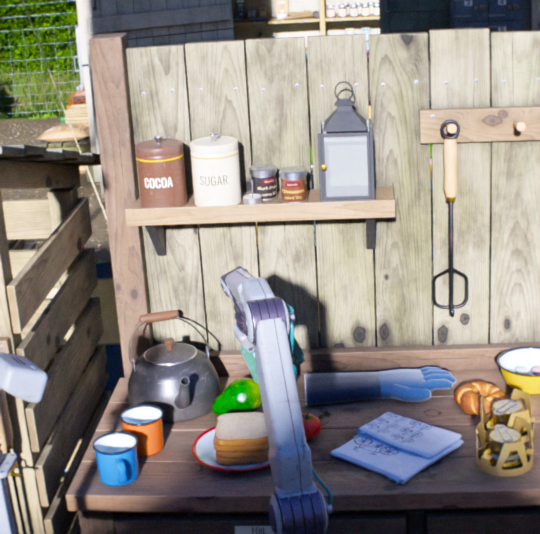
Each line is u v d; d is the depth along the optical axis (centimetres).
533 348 234.8
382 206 216.2
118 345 262.9
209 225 236.8
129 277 239.0
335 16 937.2
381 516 196.9
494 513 194.9
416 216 232.4
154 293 243.2
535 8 701.6
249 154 230.9
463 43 219.6
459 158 227.6
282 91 225.9
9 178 193.7
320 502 157.4
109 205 233.9
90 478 204.0
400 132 226.7
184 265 240.4
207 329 260.9
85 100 827.9
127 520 200.7
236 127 229.2
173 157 220.7
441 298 238.2
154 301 243.8
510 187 228.7
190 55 224.9
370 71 223.0
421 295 238.2
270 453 162.3
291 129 228.4
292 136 228.9
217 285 241.3
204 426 222.1
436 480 196.0
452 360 239.4
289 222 235.2
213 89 226.9
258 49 223.4
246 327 164.5
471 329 240.0
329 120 216.7
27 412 195.7
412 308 239.4
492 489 191.5
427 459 201.1
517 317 238.3
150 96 228.4
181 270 240.8
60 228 219.2
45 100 1047.5
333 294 239.8
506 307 237.7
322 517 156.9
